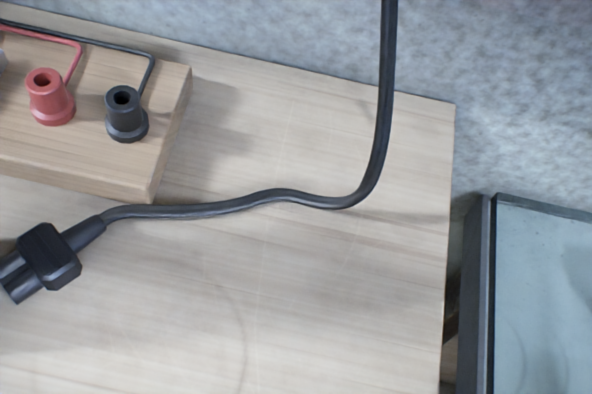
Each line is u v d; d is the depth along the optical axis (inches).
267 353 8.35
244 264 8.96
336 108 10.62
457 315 16.13
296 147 10.11
